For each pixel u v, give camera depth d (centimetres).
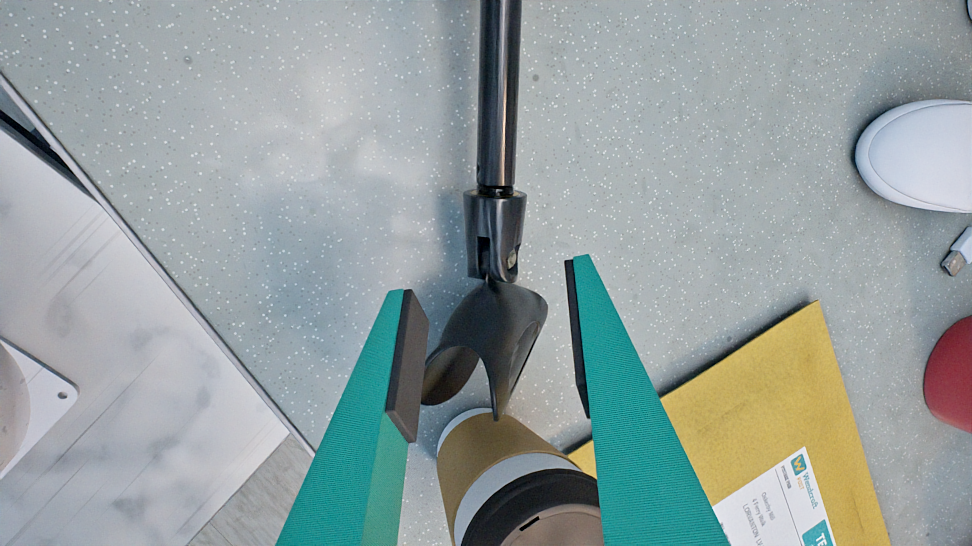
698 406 34.8
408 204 29.0
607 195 31.9
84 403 38.0
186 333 39.0
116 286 37.3
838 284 37.6
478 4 28.2
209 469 41.0
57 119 24.3
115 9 24.2
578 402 33.7
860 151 35.1
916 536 44.2
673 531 8.6
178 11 24.8
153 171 25.6
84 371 37.7
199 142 25.9
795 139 34.7
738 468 35.6
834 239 36.8
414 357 13.1
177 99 25.4
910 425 41.9
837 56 34.4
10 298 35.8
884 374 40.2
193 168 26.0
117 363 38.2
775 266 35.9
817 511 38.2
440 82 28.4
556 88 30.0
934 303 40.3
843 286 37.7
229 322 27.7
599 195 31.8
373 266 29.1
